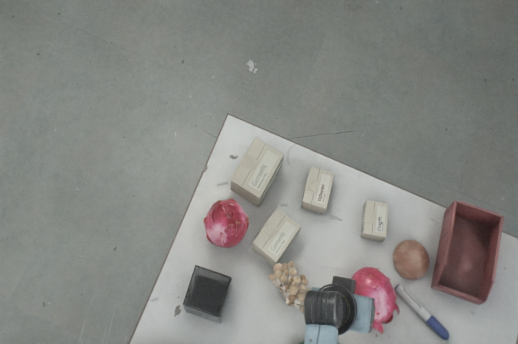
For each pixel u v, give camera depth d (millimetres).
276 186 1478
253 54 2455
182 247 1420
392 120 2392
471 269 1432
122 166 2279
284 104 2392
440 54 2495
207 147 2319
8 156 2271
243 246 1428
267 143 1513
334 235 1447
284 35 2489
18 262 2152
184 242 1424
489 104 2433
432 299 1411
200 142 2324
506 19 2559
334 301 912
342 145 2349
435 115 2407
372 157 2339
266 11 2521
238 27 2491
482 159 2358
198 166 2293
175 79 2403
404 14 2546
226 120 1527
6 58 2394
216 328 1367
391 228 1459
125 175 2268
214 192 1466
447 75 2466
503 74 2478
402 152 2351
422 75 2461
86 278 2144
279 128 2358
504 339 1392
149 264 2169
